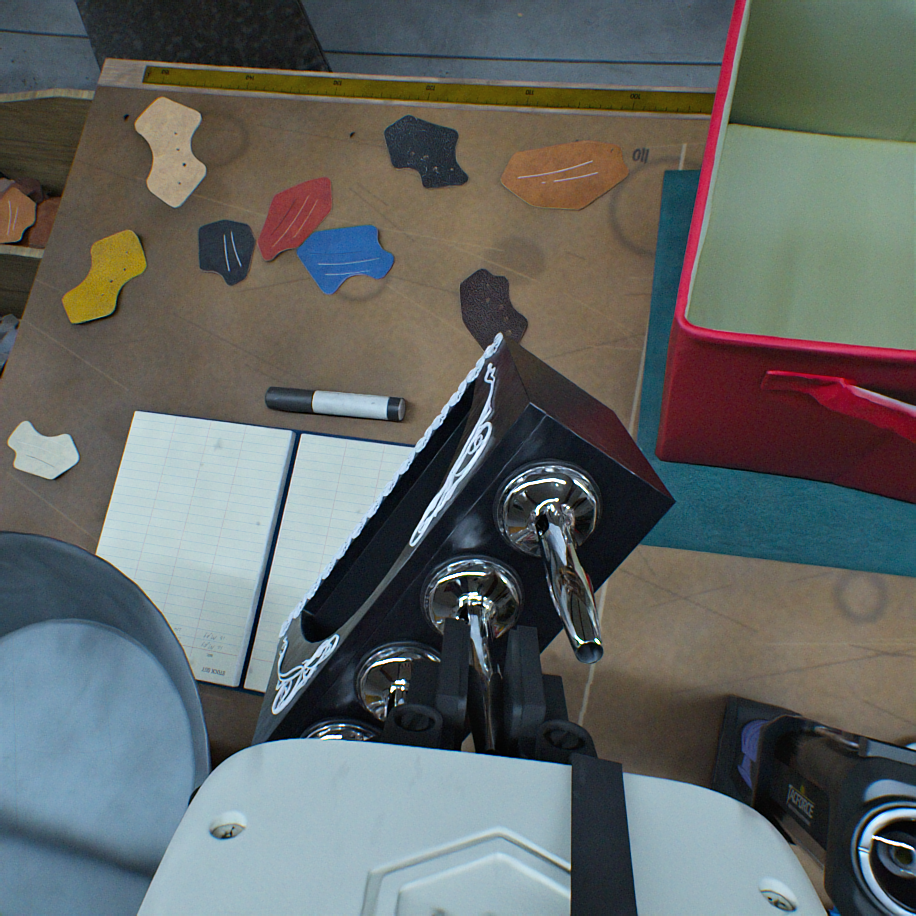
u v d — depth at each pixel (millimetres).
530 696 181
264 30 1509
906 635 592
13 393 811
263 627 689
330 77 820
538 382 268
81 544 754
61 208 853
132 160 849
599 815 126
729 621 619
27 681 471
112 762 449
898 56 544
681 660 619
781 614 612
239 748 677
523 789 133
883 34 530
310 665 280
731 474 643
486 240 740
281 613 688
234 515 713
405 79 801
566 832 124
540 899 113
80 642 470
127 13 1587
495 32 1819
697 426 538
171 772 440
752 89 602
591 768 139
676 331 403
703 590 628
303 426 735
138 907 427
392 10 1894
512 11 1822
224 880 112
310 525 702
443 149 771
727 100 472
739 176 631
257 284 782
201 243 801
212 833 122
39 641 476
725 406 487
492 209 747
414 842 119
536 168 743
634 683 623
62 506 768
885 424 413
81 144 868
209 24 1539
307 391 719
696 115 725
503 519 239
